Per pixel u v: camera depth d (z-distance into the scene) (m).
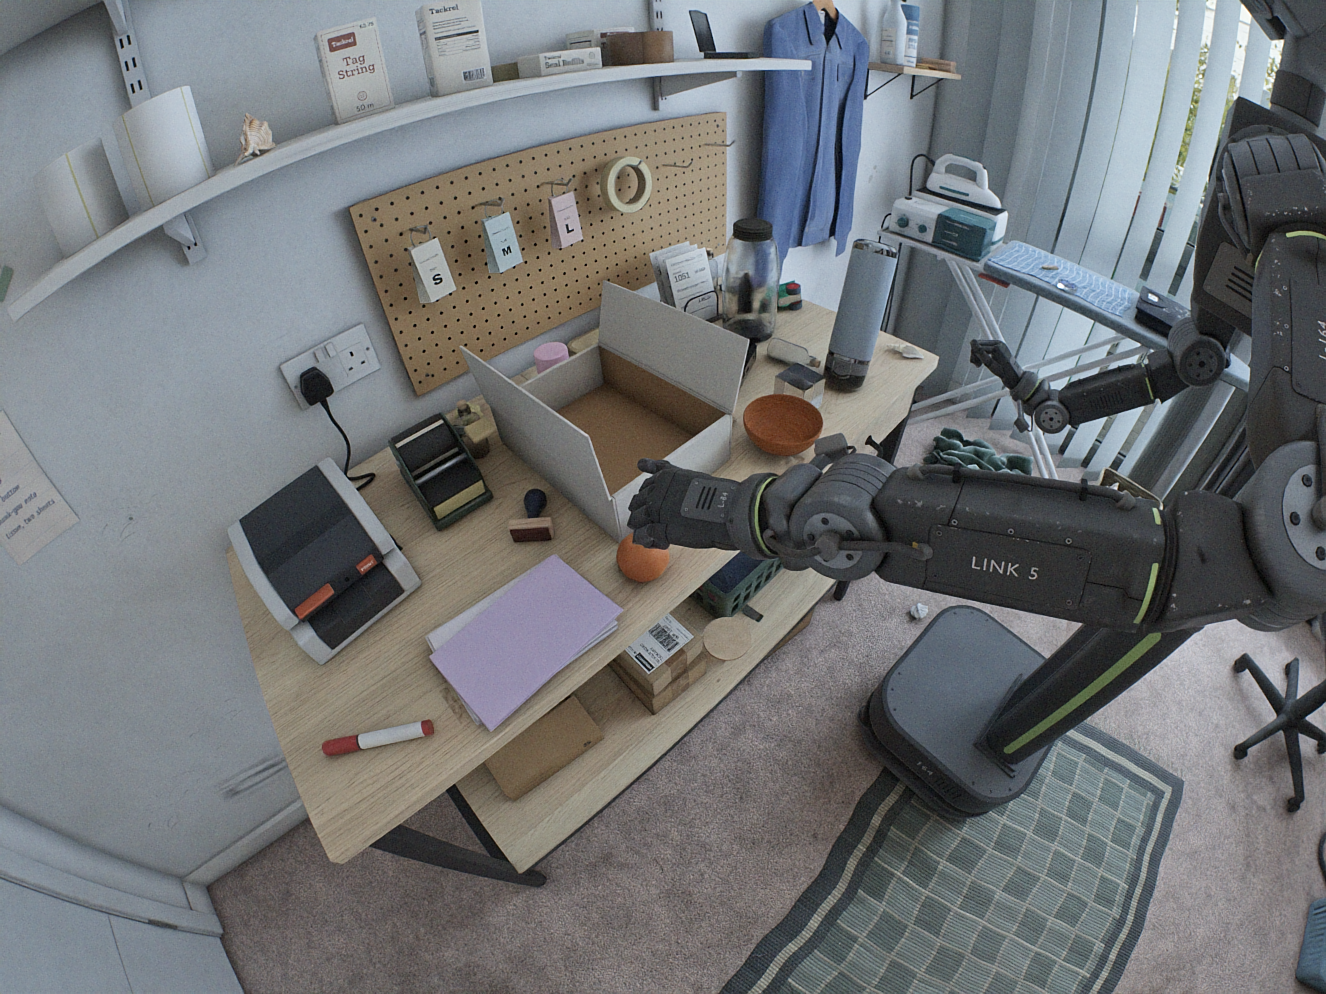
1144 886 0.800
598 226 0.929
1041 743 0.830
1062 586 0.240
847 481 0.321
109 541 0.551
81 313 0.411
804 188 1.226
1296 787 0.732
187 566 0.674
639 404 0.886
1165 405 1.403
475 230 0.769
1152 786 0.990
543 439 0.665
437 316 0.803
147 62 0.320
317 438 0.768
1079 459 1.828
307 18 0.433
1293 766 0.782
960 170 1.588
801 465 0.375
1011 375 0.822
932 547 0.286
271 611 0.500
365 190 0.629
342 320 0.707
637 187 0.912
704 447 0.715
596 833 1.142
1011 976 0.754
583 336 1.022
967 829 1.050
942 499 0.281
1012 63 1.215
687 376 0.763
